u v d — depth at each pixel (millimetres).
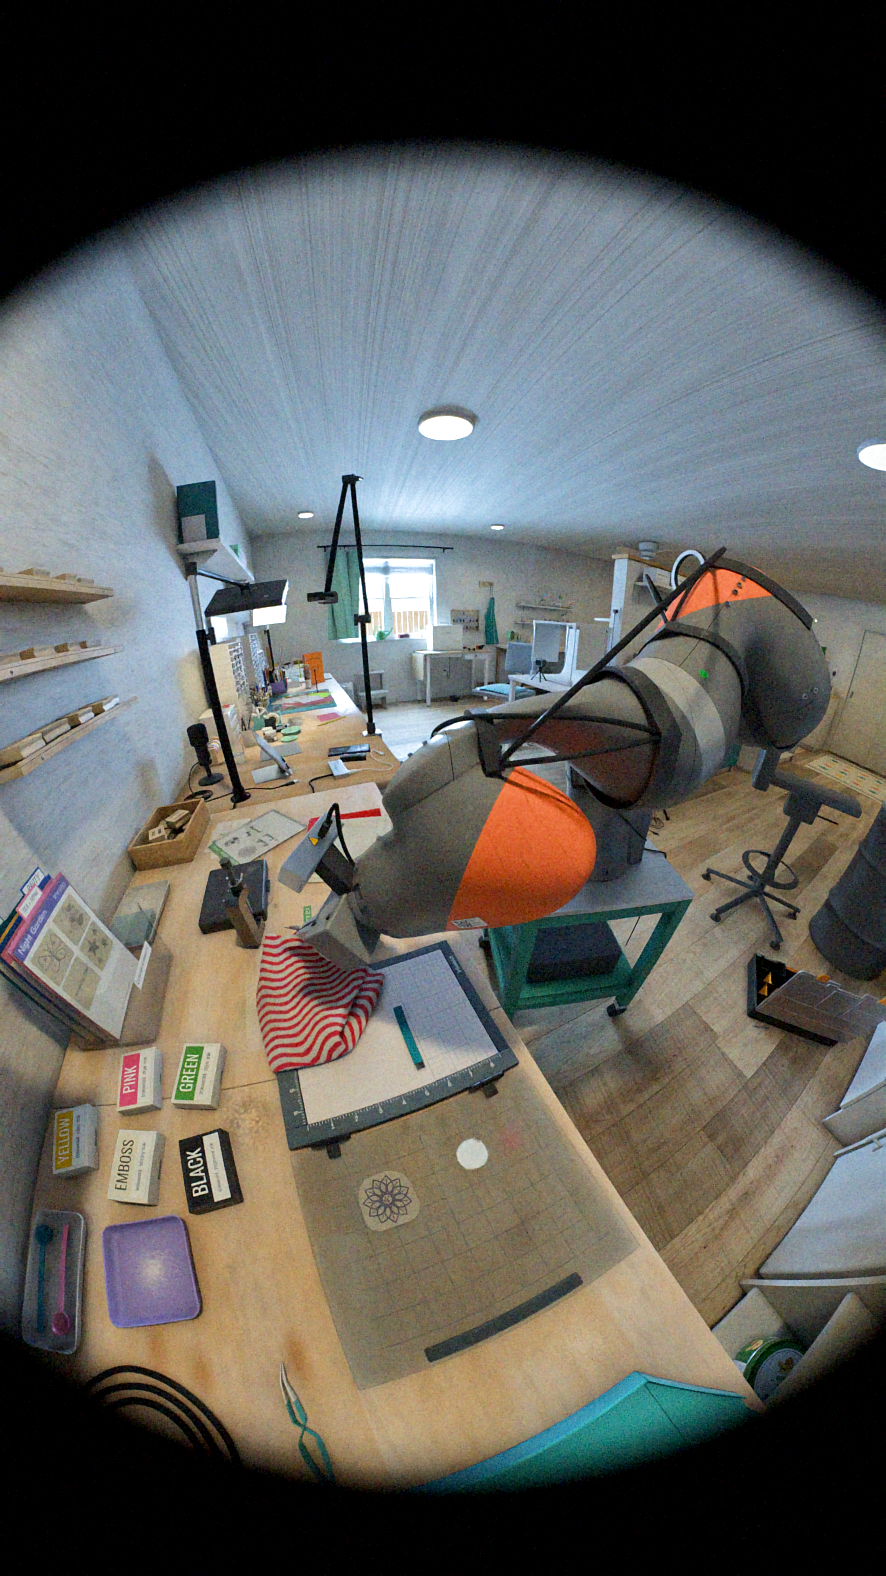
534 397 1097
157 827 661
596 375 855
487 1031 367
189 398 813
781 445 889
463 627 4894
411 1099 297
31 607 321
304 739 1332
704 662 237
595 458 1662
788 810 1170
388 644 4622
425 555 4156
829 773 3083
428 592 4570
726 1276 333
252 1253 161
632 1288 133
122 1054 285
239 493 2028
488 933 1215
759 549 2565
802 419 645
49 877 309
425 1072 324
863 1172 315
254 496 2157
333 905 331
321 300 484
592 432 1347
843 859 1688
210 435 1156
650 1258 152
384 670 4798
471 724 250
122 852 583
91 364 245
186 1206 182
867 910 915
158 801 800
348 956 314
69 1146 179
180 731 1029
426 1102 295
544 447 1618
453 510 3083
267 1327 109
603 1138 729
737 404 751
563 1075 911
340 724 1494
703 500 1893
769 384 554
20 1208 109
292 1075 311
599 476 1933
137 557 684
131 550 643
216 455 1380
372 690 4878
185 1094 266
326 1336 111
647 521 2729
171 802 886
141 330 335
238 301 406
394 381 998
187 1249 144
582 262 321
